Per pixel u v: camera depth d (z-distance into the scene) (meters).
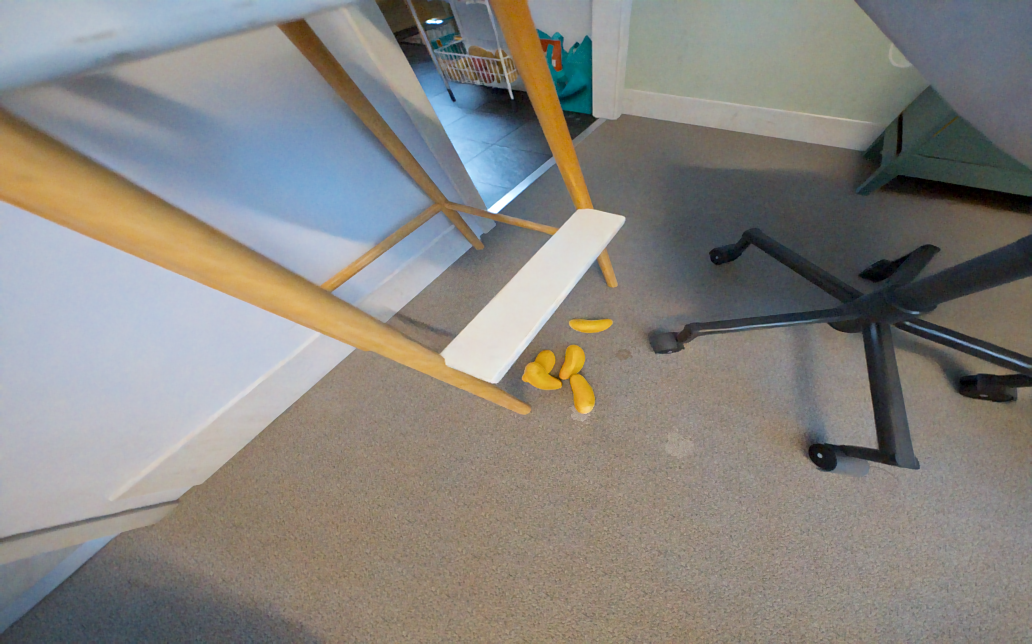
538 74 0.227
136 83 0.260
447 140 0.545
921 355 0.580
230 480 0.475
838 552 0.416
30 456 0.314
